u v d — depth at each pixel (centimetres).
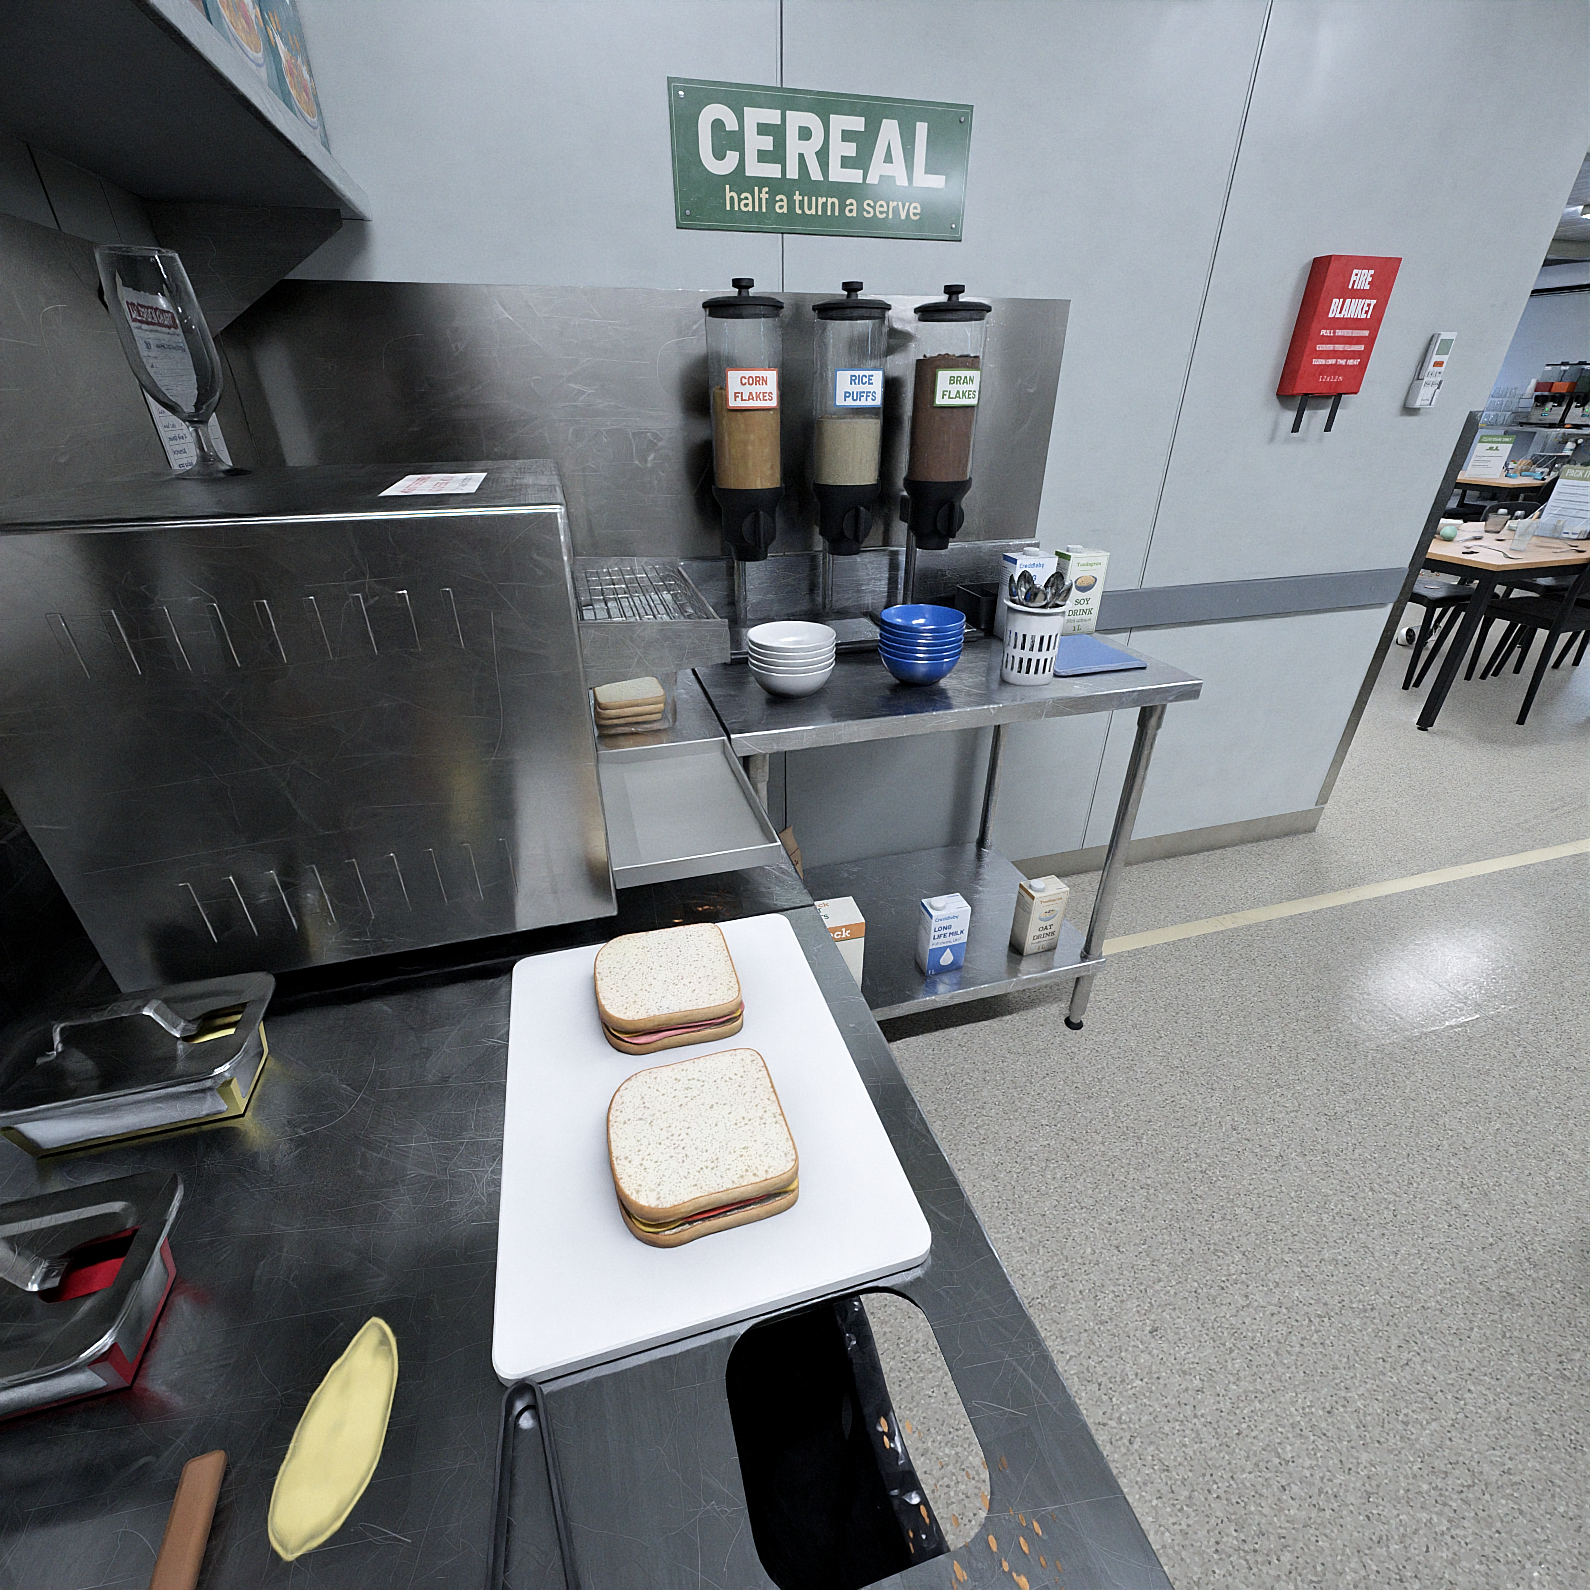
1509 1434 111.4
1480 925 216.1
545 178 124.8
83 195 90.0
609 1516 35.7
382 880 63.7
